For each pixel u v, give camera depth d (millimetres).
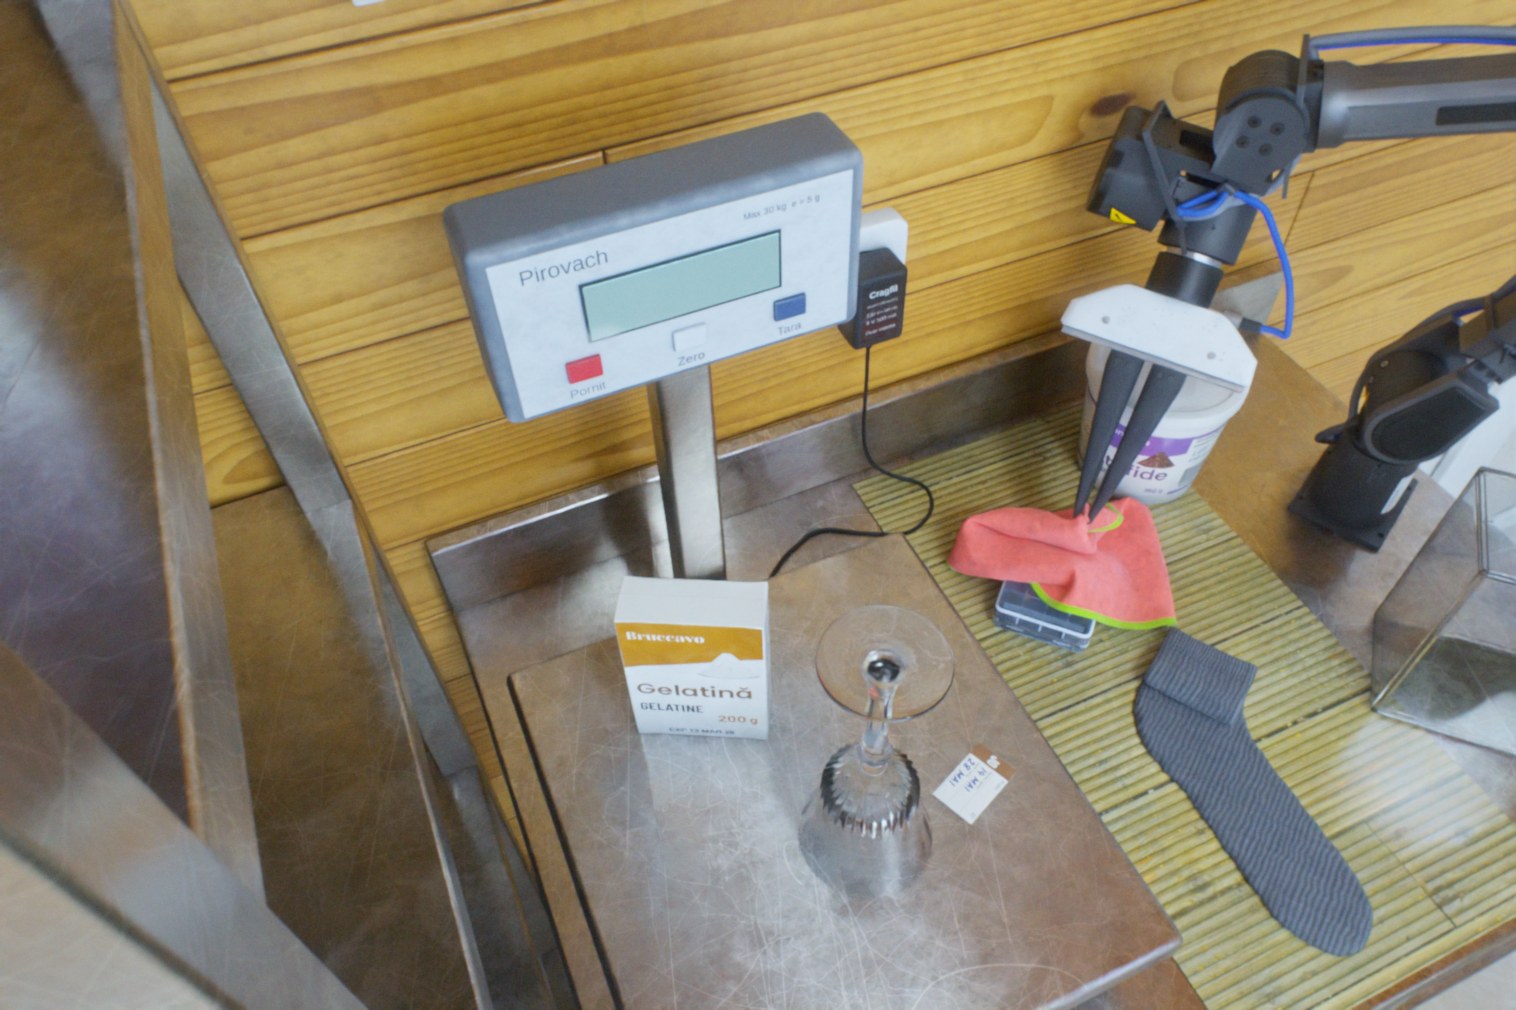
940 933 634
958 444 1012
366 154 621
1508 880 732
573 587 912
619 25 629
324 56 575
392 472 794
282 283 655
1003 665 851
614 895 653
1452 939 708
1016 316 963
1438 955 701
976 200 844
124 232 357
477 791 1011
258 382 647
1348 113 693
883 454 986
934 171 806
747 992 615
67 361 315
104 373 311
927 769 702
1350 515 921
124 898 170
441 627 937
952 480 980
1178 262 788
